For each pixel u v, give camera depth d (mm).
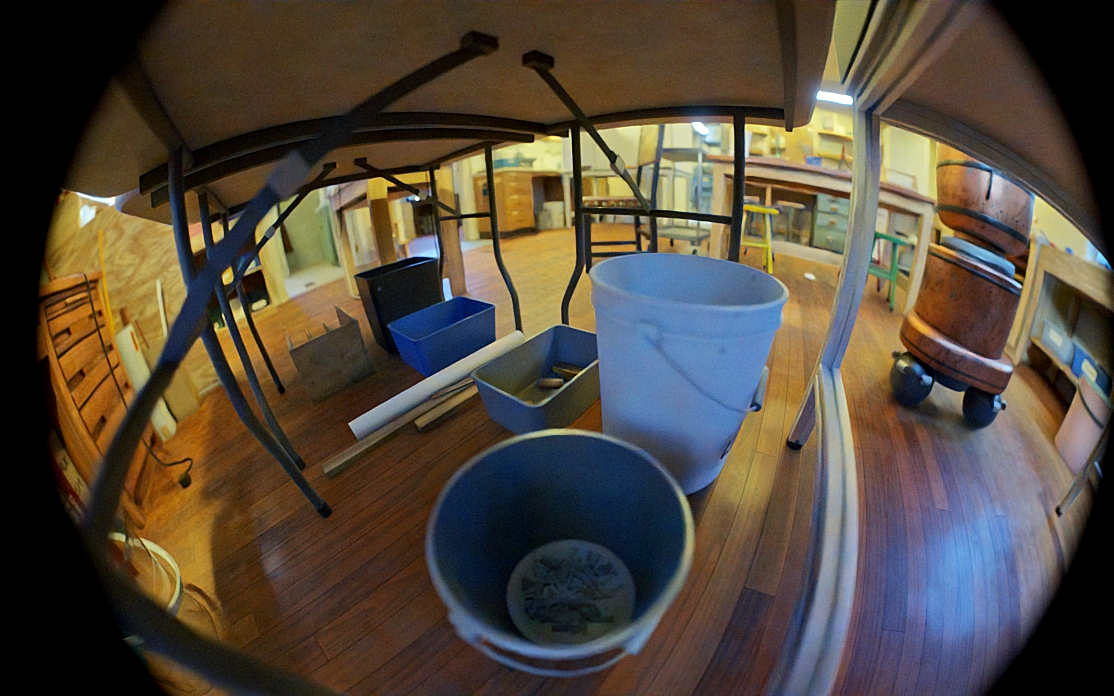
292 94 187
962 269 361
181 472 353
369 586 323
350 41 148
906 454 447
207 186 267
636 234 2172
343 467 541
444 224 1421
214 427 570
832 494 235
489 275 1964
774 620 264
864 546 311
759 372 395
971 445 361
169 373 84
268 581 254
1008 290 227
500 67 317
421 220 5467
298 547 344
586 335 835
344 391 817
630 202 1667
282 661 137
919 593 173
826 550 183
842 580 151
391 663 218
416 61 243
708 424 406
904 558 248
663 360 369
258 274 1747
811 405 503
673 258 579
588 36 245
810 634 121
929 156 1514
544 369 871
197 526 255
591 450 344
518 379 793
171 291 527
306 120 278
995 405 302
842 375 778
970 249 333
